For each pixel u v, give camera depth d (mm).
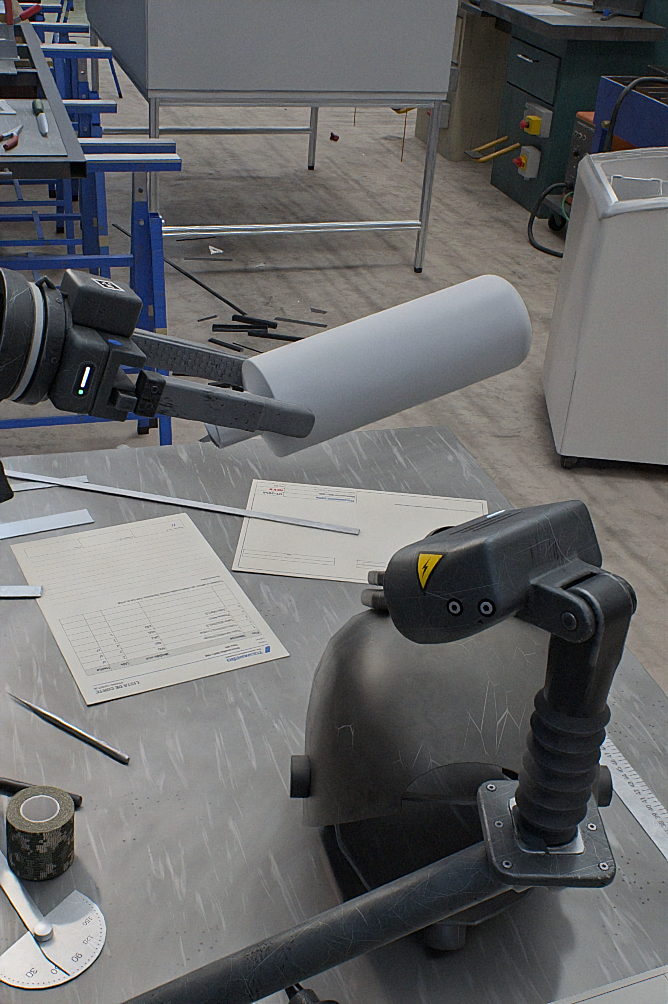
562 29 5224
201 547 1365
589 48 5410
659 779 1089
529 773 552
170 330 4257
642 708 1175
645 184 3565
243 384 722
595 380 3381
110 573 1307
